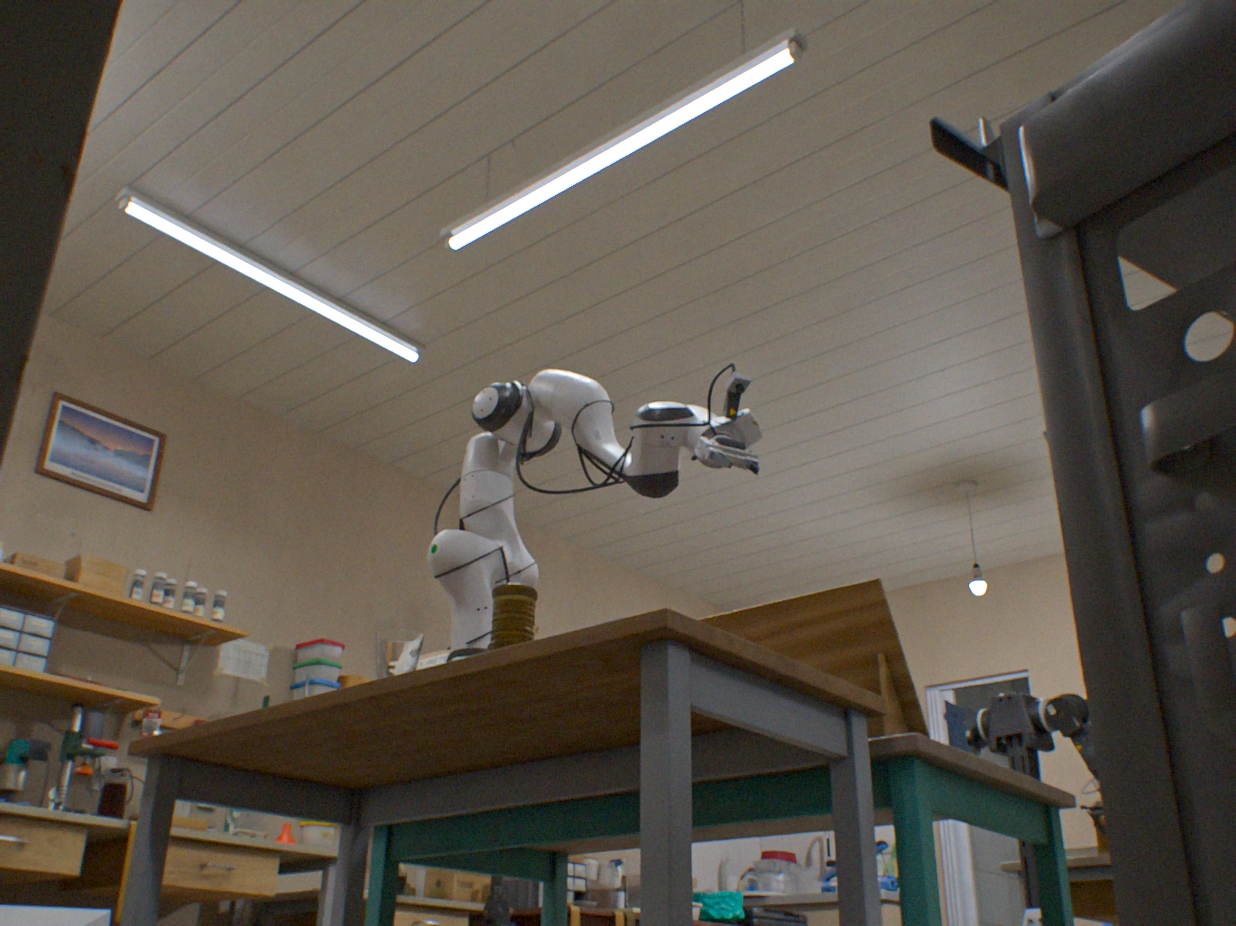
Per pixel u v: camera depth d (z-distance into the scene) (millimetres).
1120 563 775
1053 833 2398
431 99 3278
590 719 2073
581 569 6329
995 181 1084
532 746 2286
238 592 4654
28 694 3931
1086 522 804
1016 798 2326
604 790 2271
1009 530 6055
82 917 2793
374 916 2754
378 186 3626
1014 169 941
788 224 3761
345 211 3741
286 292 4048
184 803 4259
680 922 1482
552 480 5585
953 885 6143
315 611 4914
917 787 1985
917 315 4233
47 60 190
